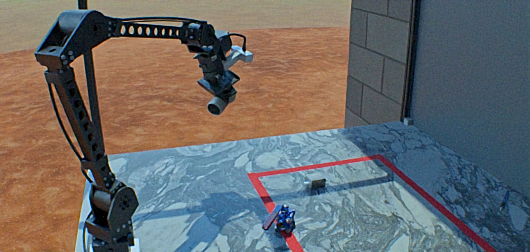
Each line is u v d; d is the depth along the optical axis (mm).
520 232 1071
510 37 1246
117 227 940
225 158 1542
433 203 1234
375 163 1492
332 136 1722
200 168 1469
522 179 1251
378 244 1062
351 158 1533
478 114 1429
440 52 1596
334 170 1448
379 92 2237
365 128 1799
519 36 1210
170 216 1192
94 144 902
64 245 2289
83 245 993
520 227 1092
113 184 934
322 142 1668
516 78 1243
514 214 1155
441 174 1403
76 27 761
